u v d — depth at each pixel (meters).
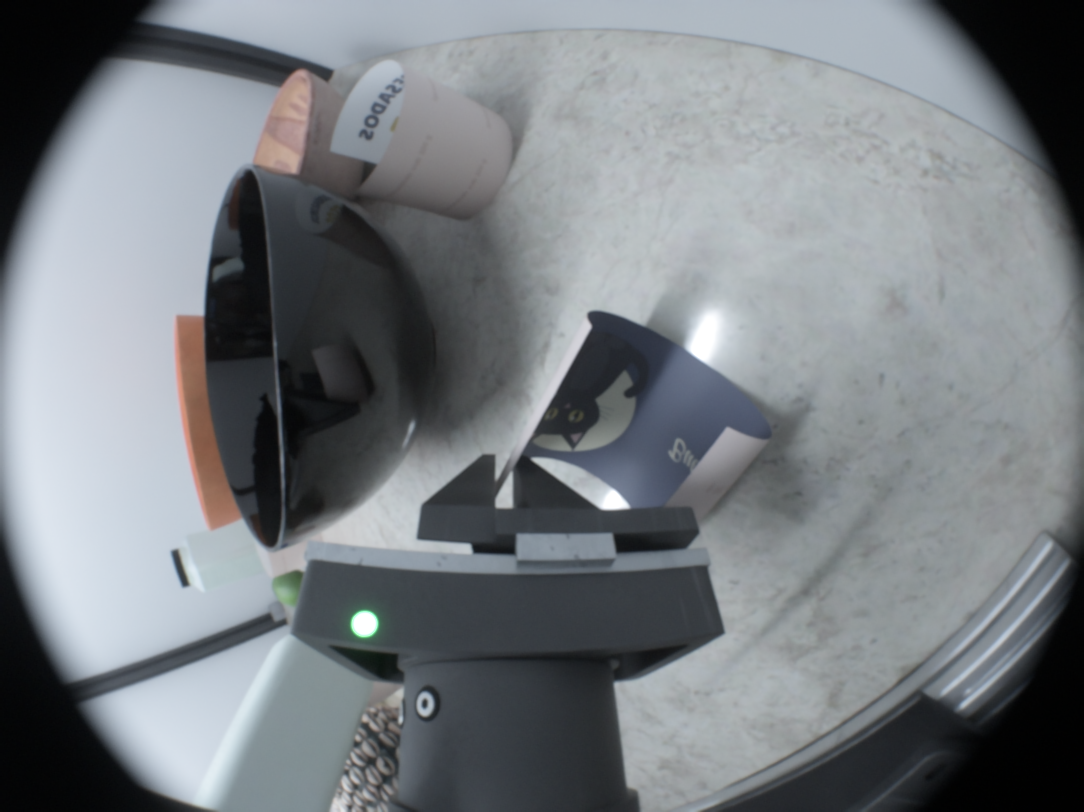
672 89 0.161
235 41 0.247
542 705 0.065
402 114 0.157
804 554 0.157
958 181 0.093
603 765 0.060
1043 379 0.081
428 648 0.067
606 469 0.214
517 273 0.234
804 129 0.130
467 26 0.210
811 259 0.142
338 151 0.205
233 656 0.684
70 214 0.215
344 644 0.068
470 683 0.068
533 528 0.087
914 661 0.119
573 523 0.089
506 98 0.220
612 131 0.184
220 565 0.459
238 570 0.490
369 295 0.172
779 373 0.158
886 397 0.130
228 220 0.220
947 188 0.097
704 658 0.192
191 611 0.603
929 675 0.106
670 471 0.190
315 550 0.079
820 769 0.117
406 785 0.056
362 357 0.167
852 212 0.127
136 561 0.459
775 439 0.162
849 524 0.143
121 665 0.450
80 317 0.279
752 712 0.174
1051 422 0.079
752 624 0.174
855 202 0.125
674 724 0.207
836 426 0.145
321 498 0.170
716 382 0.174
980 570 0.102
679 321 0.182
